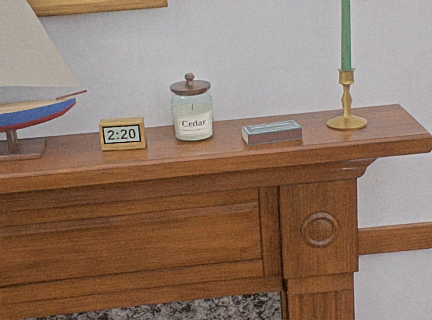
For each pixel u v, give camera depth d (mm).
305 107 1902
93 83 1841
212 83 1864
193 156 1685
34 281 1963
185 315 2043
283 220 1933
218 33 1827
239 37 1834
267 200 1937
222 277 1996
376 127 1770
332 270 1988
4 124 1719
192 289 2013
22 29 1690
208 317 2050
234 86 1871
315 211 1932
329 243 1957
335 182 1911
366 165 1884
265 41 1842
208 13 1810
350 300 2031
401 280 2076
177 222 1939
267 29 1833
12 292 1961
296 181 1894
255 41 1840
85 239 1934
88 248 1942
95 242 1938
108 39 1811
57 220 1910
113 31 1806
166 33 1817
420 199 2005
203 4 1803
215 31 1825
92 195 1858
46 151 1774
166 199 1915
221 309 2045
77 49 1813
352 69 1760
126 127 1727
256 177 1875
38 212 1899
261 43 1843
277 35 1840
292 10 1824
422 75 1900
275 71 1867
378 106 1908
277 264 1996
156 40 1821
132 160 1684
